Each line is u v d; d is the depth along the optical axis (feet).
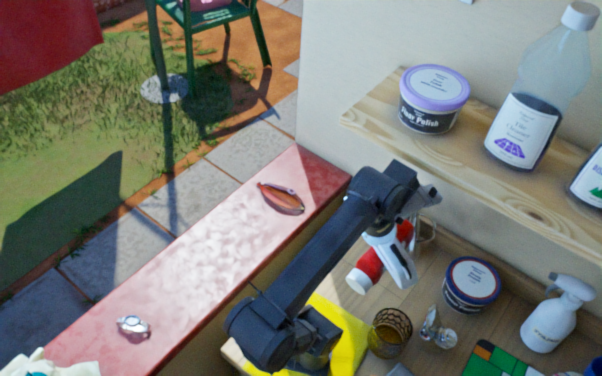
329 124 4.174
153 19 8.823
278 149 8.987
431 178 3.777
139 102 9.712
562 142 2.887
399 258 2.743
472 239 3.868
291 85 10.298
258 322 2.180
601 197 2.461
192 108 9.656
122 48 10.925
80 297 6.862
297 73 10.571
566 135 2.894
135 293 3.495
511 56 2.834
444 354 3.464
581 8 2.109
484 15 2.799
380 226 2.682
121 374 3.115
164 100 9.754
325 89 3.964
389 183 2.445
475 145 2.837
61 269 7.145
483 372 3.379
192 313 3.411
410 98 2.746
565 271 3.465
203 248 3.772
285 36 11.544
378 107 3.029
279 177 4.296
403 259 2.732
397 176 2.680
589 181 2.459
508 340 3.554
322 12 3.535
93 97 9.756
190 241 3.810
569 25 2.132
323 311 3.633
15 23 7.032
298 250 4.330
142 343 3.255
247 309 2.220
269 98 9.979
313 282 2.261
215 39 11.337
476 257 3.726
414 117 2.818
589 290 3.034
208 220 3.952
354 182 2.500
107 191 8.158
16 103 9.542
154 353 3.214
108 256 7.323
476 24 2.859
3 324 6.556
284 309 2.192
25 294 6.858
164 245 7.494
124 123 9.285
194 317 3.392
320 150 4.453
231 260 3.711
